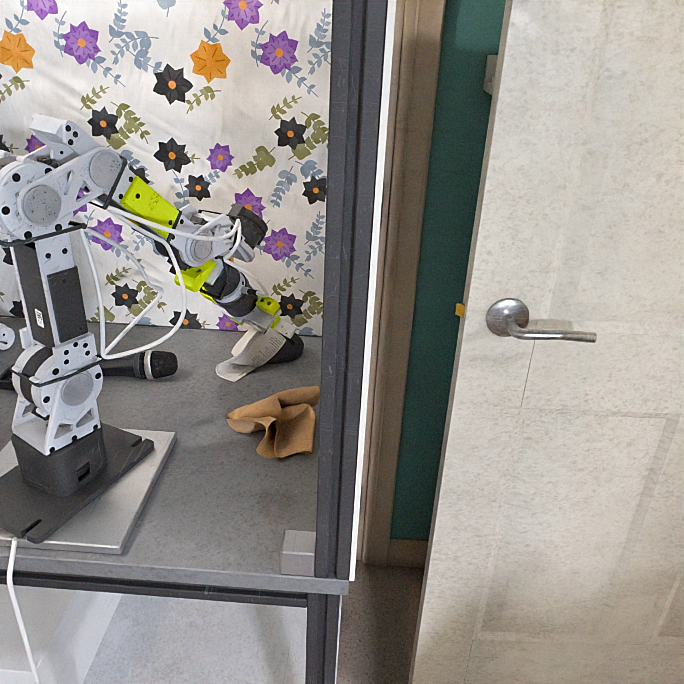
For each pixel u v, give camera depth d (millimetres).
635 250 890
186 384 1081
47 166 657
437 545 1149
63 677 1079
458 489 1088
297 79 1039
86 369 765
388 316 1391
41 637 1030
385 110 486
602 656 1291
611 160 833
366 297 559
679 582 1203
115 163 709
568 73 782
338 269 548
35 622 1055
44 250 683
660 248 889
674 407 1010
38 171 651
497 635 1269
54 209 667
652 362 972
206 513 809
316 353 1198
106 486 820
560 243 889
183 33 1017
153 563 733
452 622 1244
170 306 1244
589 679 1325
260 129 1079
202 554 748
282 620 1300
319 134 1077
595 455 1057
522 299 923
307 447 913
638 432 1037
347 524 683
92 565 734
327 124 1069
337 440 643
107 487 822
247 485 859
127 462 855
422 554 1715
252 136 1085
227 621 1292
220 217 873
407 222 1289
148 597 1336
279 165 1105
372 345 1439
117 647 1230
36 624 1051
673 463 1062
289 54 1022
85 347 756
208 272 910
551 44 767
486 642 1272
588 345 958
